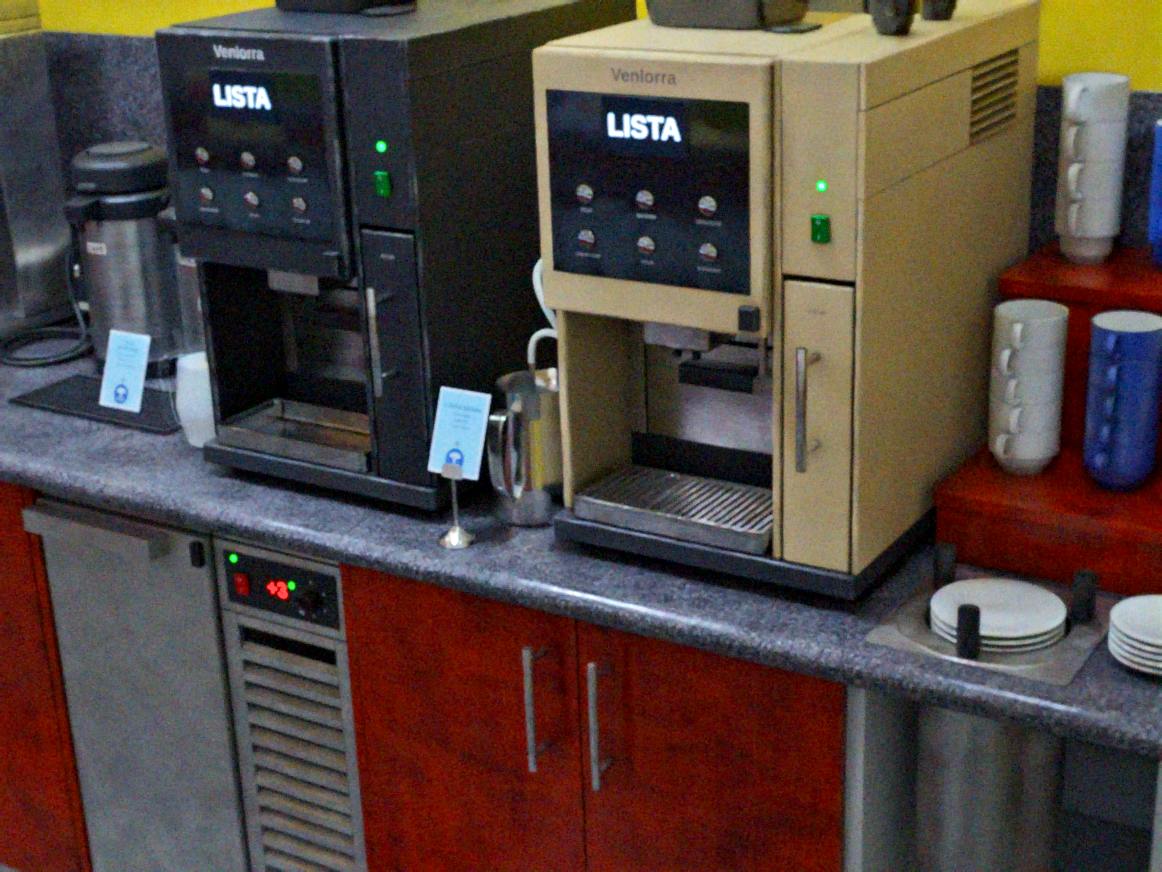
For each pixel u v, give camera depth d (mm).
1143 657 1852
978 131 2132
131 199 2828
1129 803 2562
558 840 2299
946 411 2169
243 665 2550
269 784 2599
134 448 2623
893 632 1970
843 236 1881
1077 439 2226
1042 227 2372
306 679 2503
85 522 2570
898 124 1903
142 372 2497
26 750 2865
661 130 1940
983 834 1991
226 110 2266
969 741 1959
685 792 2160
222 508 2395
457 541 2234
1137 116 2261
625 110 1956
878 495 2020
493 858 2373
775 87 1869
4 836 2977
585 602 2097
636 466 2268
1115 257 2273
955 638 1952
